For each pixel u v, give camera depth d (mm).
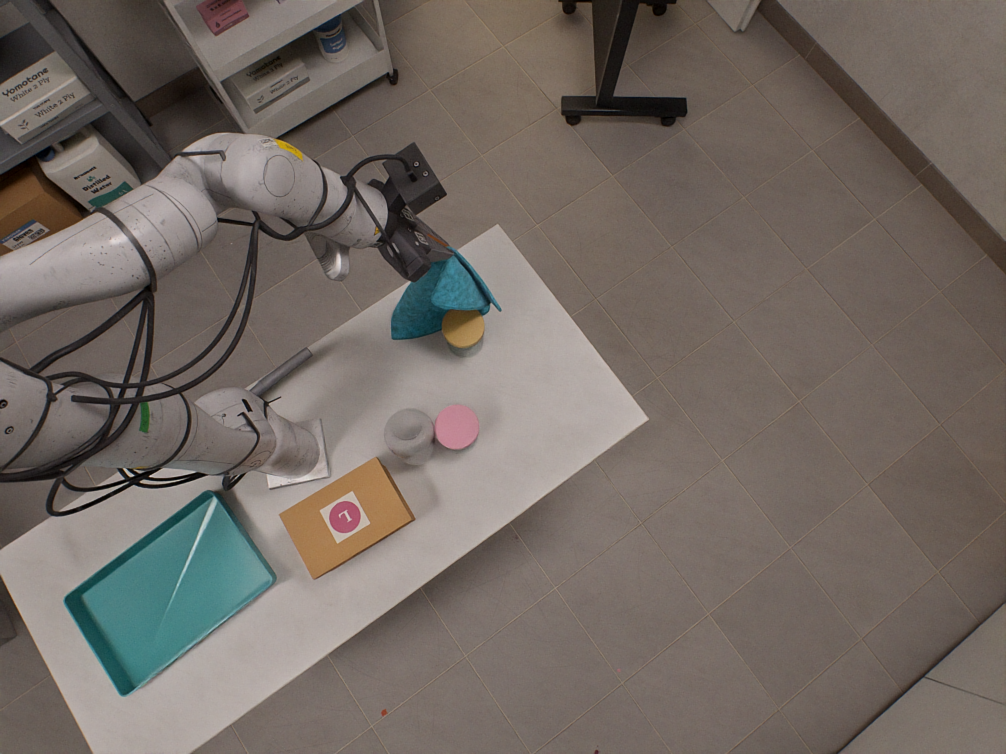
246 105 2105
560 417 1151
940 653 1872
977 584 1919
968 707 1558
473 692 1834
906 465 2001
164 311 2087
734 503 1967
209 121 2252
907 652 1872
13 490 1947
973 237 2178
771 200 2208
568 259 2147
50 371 2036
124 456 580
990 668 1629
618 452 1999
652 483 1979
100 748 1015
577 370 1171
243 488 1114
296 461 1006
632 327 2094
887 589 1913
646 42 2351
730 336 2092
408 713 1819
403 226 779
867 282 2142
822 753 1806
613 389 1164
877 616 1895
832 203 2209
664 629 1880
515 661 1855
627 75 2317
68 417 490
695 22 2375
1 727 1792
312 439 1082
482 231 2166
